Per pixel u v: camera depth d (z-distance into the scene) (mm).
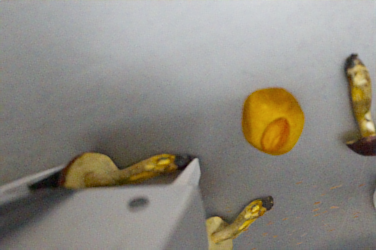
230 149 162
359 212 221
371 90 140
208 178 173
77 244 65
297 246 236
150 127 145
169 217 77
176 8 114
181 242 79
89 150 147
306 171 184
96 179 136
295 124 125
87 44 117
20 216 76
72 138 142
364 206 218
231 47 127
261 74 137
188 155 158
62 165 140
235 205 192
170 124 146
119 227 72
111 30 115
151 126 145
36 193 86
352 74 134
